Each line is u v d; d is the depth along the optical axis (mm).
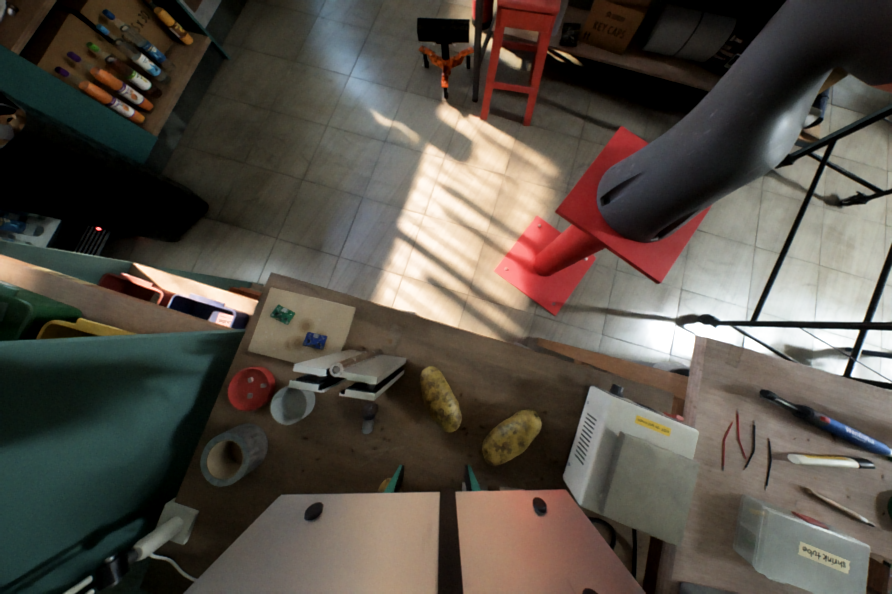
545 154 1184
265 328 301
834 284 1120
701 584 276
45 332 292
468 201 1139
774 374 312
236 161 1144
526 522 77
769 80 238
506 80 1241
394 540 67
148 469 282
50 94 772
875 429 305
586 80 1252
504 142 1188
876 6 174
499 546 67
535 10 774
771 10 961
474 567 61
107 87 971
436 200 1137
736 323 915
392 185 1143
